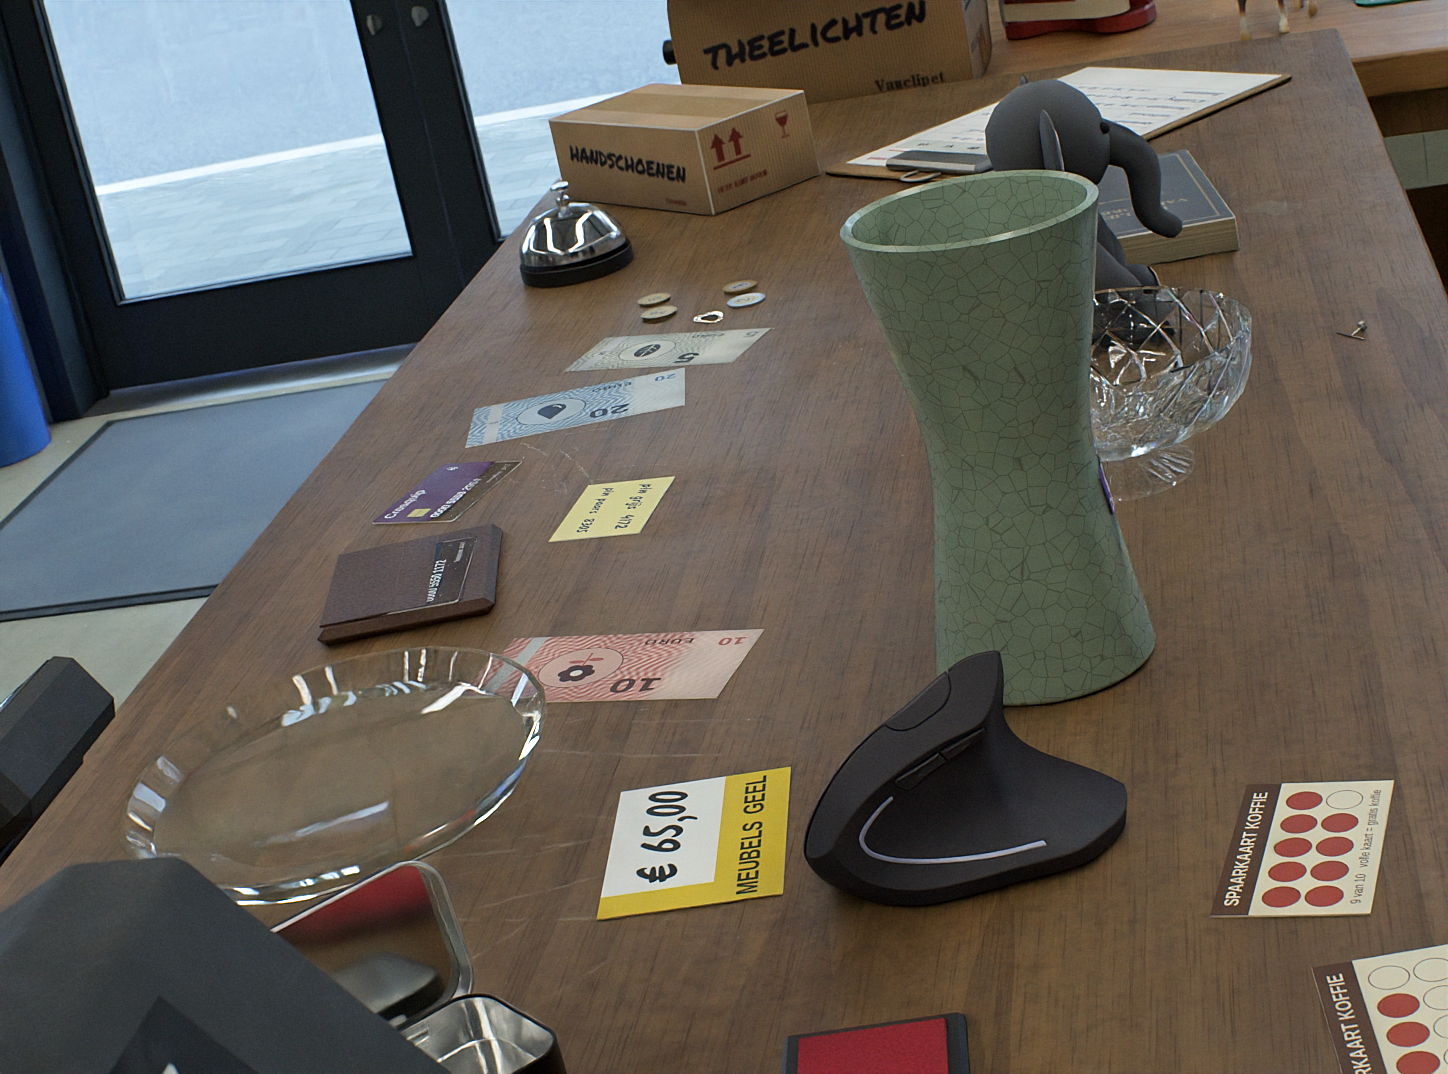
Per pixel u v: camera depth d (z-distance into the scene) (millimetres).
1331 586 1029
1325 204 1561
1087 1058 749
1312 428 1202
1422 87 2104
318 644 1197
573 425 1437
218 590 1297
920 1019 775
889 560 1154
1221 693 959
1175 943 799
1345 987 752
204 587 3962
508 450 1419
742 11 2259
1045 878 856
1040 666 975
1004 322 922
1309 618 1005
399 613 1190
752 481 1290
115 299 5133
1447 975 746
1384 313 1341
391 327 5063
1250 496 1138
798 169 1883
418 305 5034
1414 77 2102
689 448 1359
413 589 1214
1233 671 975
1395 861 816
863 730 994
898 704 1009
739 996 824
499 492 1354
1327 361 1287
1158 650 1007
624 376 1508
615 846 941
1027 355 931
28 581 4162
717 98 1908
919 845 854
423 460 1433
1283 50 2006
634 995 838
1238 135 1769
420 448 1456
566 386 1513
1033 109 1326
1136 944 804
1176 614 1035
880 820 849
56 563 4222
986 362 931
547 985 855
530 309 1698
